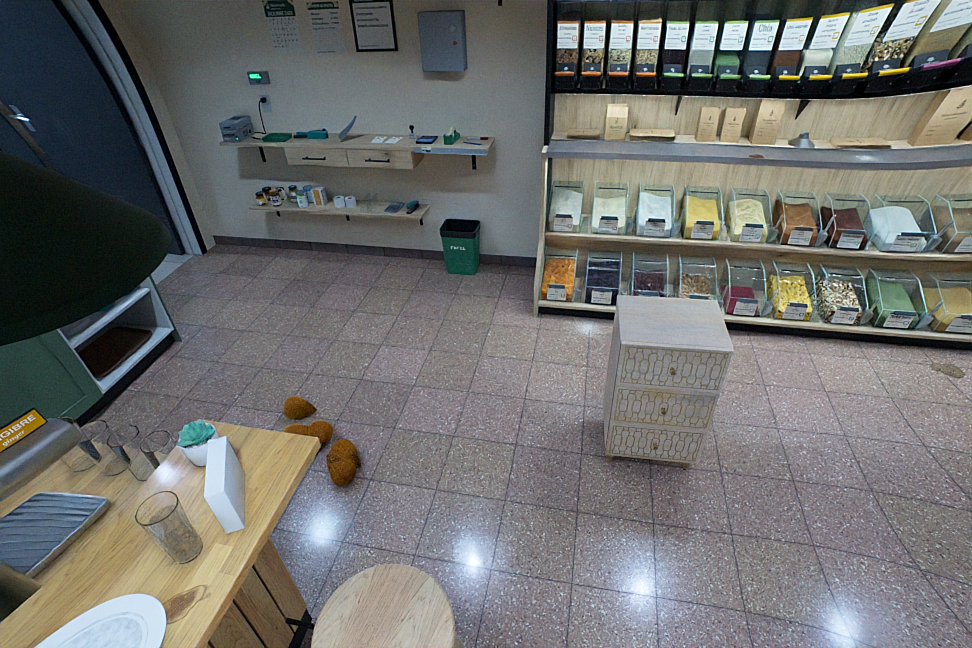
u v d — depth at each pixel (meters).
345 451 2.393
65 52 3.394
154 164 3.773
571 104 3.138
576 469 2.379
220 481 0.976
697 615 1.839
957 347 2.942
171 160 3.786
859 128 2.895
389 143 3.336
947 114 2.702
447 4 2.966
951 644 1.816
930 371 2.808
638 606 1.875
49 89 3.614
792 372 2.842
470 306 3.476
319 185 3.841
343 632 1.154
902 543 2.045
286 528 2.185
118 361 2.933
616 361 2.059
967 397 2.657
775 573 1.949
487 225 3.752
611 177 3.349
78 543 1.186
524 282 3.697
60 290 0.324
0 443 0.975
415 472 2.398
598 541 2.092
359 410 2.732
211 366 3.067
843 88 2.536
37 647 0.882
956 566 1.999
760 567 1.970
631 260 3.373
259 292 3.715
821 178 3.088
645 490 2.276
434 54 3.055
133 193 3.964
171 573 0.958
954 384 2.729
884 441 2.434
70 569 0.984
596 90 2.826
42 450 1.001
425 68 3.112
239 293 3.715
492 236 3.797
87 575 0.971
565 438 2.528
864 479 2.269
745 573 1.954
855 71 2.510
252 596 1.467
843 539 2.050
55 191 0.353
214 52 3.400
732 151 2.843
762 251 3.161
